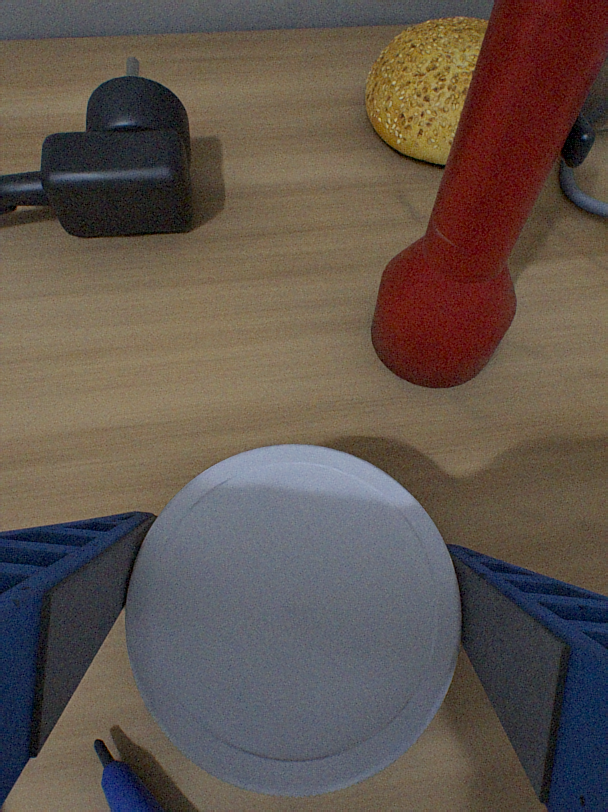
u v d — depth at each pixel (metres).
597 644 0.062
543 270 0.207
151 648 0.088
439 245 0.143
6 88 0.248
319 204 0.220
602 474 0.166
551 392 0.180
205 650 0.089
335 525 0.100
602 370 0.185
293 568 0.096
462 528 0.156
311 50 0.274
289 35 0.280
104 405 0.171
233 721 0.084
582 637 0.064
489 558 0.105
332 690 0.087
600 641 0.068
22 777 0.123
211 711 0.084
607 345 0.191
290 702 0.085
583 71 0.101
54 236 0.205
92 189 0.182
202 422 0.169
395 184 0.227
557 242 0.215
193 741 0.082
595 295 0.202
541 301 0.199
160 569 0.094
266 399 0.174
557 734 0.064
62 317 0.187
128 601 0.091
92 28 0.274
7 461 0.160
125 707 0.131
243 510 0.100
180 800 0.122
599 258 0.211
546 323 0.194
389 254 0.208
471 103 0.115
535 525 0.157
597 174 0.236
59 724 0.129
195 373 0.178
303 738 0.083
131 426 0.167
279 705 0.085
